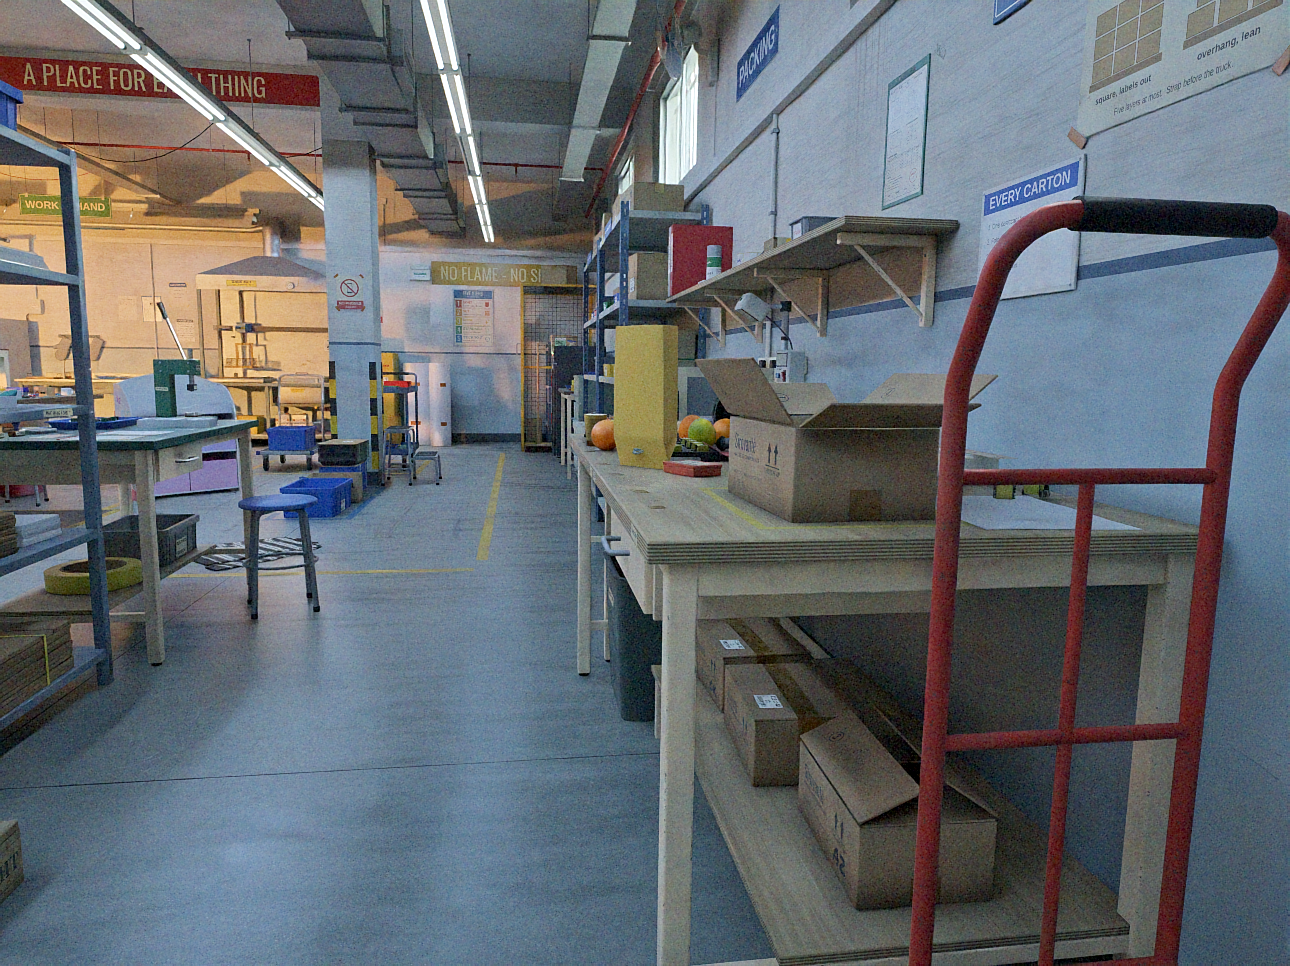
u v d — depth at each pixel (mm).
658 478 1611
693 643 1069
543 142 8894
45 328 10289
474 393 11148
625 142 7651
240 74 6642
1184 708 966
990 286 799
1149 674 1196
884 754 1373
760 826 1489
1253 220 787
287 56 6509
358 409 6943
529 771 2096
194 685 2625
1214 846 1183
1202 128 1196
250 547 3478
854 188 2438
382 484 7026
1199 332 1204
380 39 4312
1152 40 1286
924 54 2013
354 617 3355
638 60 6493
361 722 2370
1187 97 1223
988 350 1746
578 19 5745
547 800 1956
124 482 2743
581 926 1516
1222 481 922
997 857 1404
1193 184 1213
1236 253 1141
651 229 4716
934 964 1195
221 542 4726
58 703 2473
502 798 1963
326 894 1598
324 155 6649
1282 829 1077
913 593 1253
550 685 2665
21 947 1443
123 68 6517
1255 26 1106
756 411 1259
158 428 3176
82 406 2472
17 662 2161
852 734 1467
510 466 8531
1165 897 997
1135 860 1226
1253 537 1117
